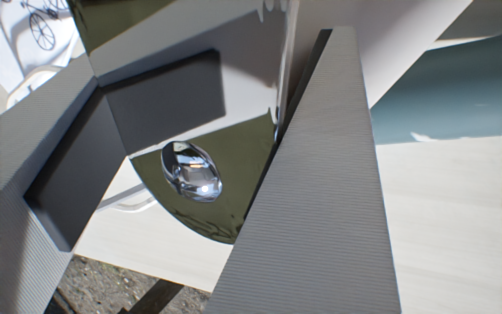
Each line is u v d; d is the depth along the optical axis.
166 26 0.080
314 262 0.064
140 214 0.432
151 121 0.093
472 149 0.250
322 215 0.068
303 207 0.069
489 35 0.219
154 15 0.080
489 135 0.202
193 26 0.077
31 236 0.087
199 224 0.101
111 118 0.097
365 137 0.075
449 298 0.307
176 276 0.455
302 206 0.070
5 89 0.397
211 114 0.084
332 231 0.066
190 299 2.351
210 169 0.090
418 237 0.295
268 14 0.070
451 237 0.283
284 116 0.079
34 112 0.093
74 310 3.132
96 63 0.092
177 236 0.421
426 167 0.268
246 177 0.087
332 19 0.101
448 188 0.268
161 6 0.078
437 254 0.294
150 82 0.088
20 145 0.088
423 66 0.204
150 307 1.643
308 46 0.097
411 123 0.209
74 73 0.098
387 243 0.064
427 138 0.212
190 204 0.099
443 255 0.292
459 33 0.225
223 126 0.084
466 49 0.198
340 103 0.081
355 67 0.085
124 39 0.086
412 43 0.111
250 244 0.067
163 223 0.421
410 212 0.288
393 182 0.284
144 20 0.081
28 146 0.087
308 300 0.061
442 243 0.288
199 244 0.411
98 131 0.095
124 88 0.092
